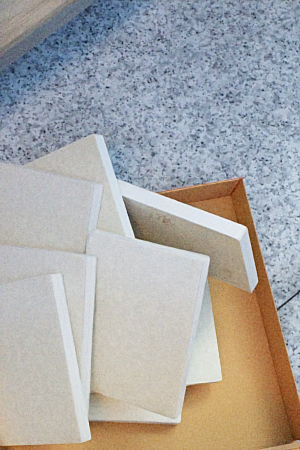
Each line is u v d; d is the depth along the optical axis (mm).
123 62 1289
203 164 1253
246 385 1178
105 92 1279
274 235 1229
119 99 1277
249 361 1185
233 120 1268
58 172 1099
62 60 1291
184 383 1050
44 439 1081
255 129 1264
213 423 1167
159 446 1161
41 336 1064
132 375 1074
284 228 1231
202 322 1156
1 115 1273
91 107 1274
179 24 1302
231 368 1183
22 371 1094
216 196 1232
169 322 1025
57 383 1055
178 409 1057
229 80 1282
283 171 1250
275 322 1145
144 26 1302
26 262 1096
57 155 1096
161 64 1288
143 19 1304
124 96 1278
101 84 1282
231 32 1298
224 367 1184
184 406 1173
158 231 1114
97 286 1064
